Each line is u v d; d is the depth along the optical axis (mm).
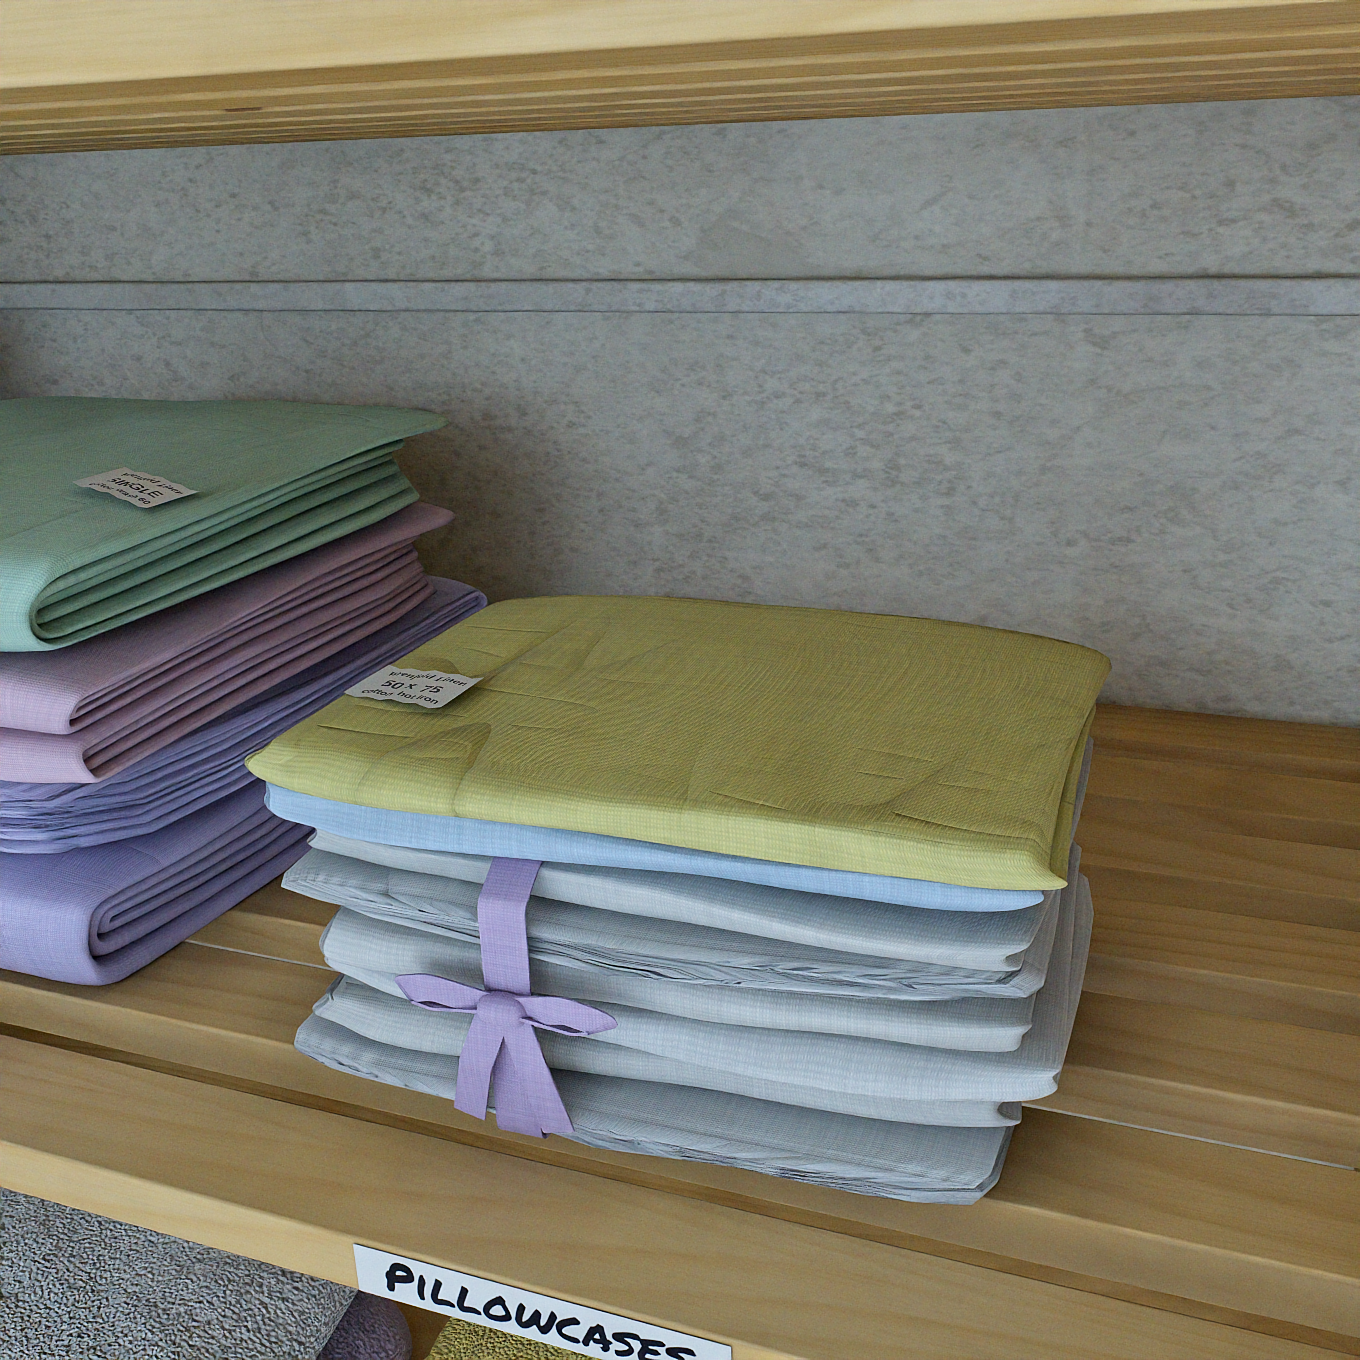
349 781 374
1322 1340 694
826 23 225
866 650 448
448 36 248
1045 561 703
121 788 477
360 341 801
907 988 352
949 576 723
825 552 743
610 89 376
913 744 376
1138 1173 379
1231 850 551
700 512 761
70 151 792
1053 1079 366
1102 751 667
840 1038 376
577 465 778
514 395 777
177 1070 935
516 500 799
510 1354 546
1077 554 696
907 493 716
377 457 603
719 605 500
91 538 439
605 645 459
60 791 455
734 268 709
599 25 238
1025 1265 747
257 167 787
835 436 720
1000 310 658
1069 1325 330
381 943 404
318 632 546
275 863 555
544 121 593
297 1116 413
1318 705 679
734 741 380
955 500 709
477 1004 379
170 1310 601
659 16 234
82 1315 599
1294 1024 466
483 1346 549
